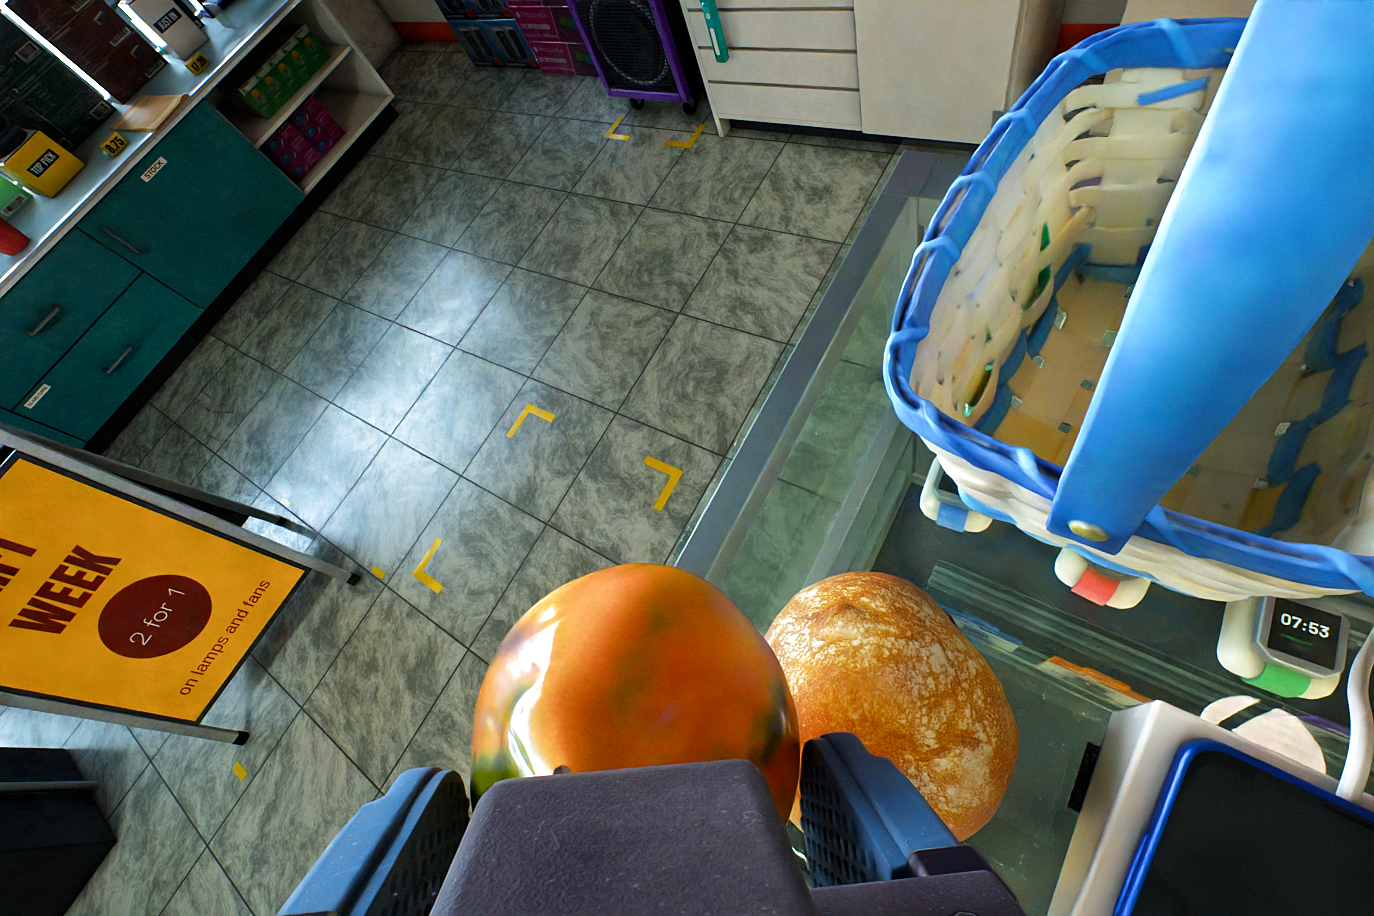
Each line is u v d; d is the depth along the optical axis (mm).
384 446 1805
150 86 2271
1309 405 238
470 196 2261
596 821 58
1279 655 369
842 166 1728
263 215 2384
